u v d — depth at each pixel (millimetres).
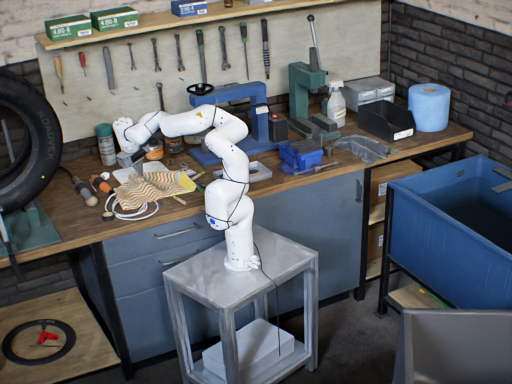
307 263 2628
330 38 3409
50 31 2599
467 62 3145
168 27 2763
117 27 2714
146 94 3101
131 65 2997
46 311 3218
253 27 3183
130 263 2674
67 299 3301
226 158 2292
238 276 2526
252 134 3121
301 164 2809
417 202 2759
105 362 2892
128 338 2855
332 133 3156
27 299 3350
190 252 2785
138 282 2737
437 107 3132
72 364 2881
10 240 2473
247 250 2528
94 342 3011
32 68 2810
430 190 3029
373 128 3170
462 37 3117
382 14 3506
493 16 2894
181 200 2690
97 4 2806
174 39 3031
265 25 3174
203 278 2523
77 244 2497
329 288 3279
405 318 221
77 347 2982
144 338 2896
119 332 2830
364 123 3216
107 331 3305
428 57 3381
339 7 3343
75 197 2769
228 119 2377
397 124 3249
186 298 2895
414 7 3343
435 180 3013
